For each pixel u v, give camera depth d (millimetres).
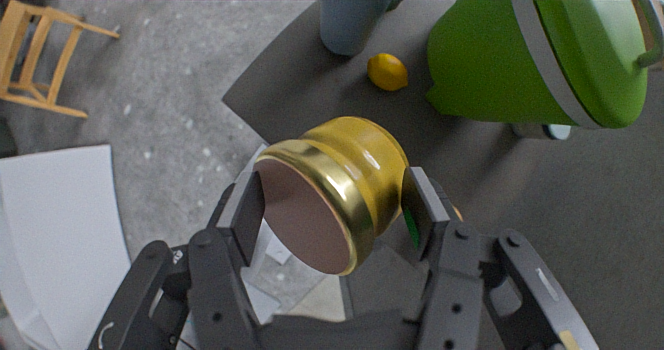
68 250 680
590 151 378
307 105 378
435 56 305
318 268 120
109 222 1018
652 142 230
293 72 366
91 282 801
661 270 142
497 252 69
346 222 88
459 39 236
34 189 500
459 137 417
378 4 201
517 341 54
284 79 366
